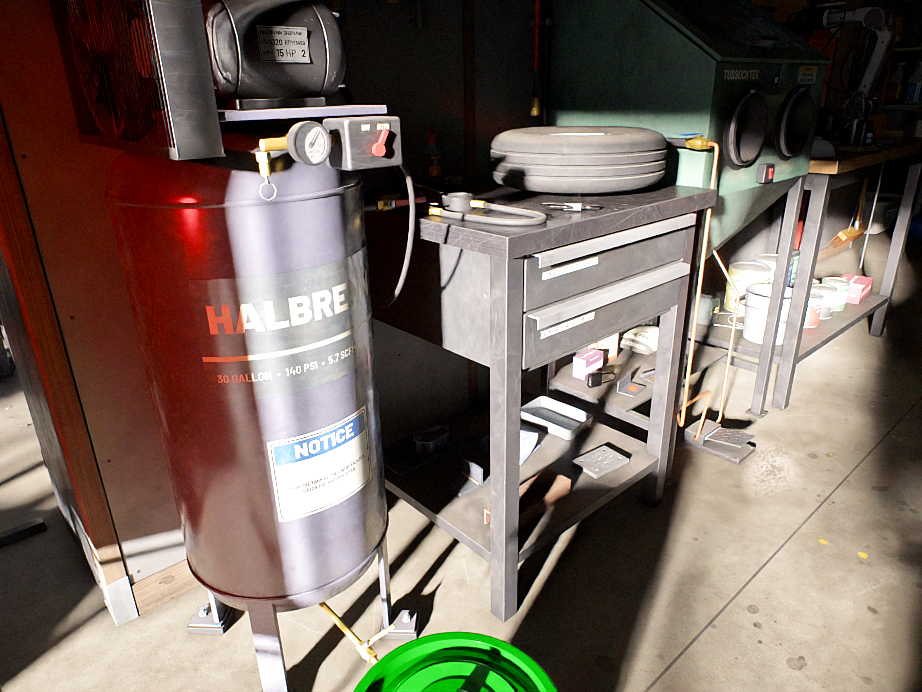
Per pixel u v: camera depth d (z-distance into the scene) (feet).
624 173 4.373
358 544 3.990
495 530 4.492
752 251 10.544
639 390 6.805
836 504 5.985
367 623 4.753
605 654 4.456
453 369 6.482
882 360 9.033
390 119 2.942
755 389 7.530
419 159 5.493
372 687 2.892
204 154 2.632
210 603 4.617
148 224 3.001
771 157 5.928
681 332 5.389
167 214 2.949
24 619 4.851
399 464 5.698
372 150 2.912
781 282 6.974
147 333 3.319
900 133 8.168
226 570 3.752
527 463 5.723
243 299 3.106
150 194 2.952
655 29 5.141
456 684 2.853
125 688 4.271
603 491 5.308
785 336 7.459
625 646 4.516
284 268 3.134
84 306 4.045
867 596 4.912
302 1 3.014
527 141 4.445
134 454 4.514
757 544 5.487
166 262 3.049
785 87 5.738
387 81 5.078
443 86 5.457
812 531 5.632
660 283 4.754
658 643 4.535
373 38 4.895
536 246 3.680
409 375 6.094
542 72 5.919
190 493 3.631
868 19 6.931
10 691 4.266
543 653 4.473
